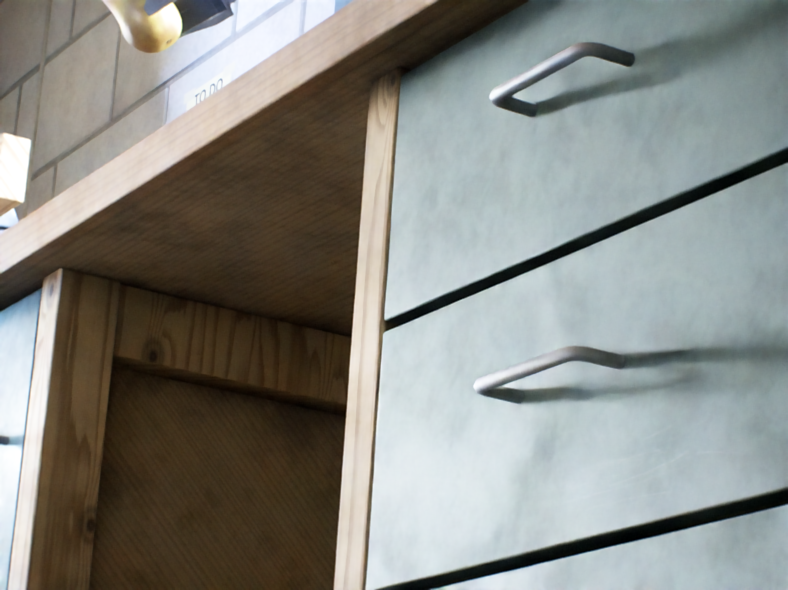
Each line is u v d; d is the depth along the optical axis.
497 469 1.539
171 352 2.356
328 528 2.444
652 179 1.455
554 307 1.521
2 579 2.264
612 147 1.502
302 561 2.419
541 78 1.530
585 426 1.461
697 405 1.366
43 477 2.246
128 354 2.330
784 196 1.337
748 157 1.374
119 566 2.311
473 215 1.635
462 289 1.632
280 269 2.273
